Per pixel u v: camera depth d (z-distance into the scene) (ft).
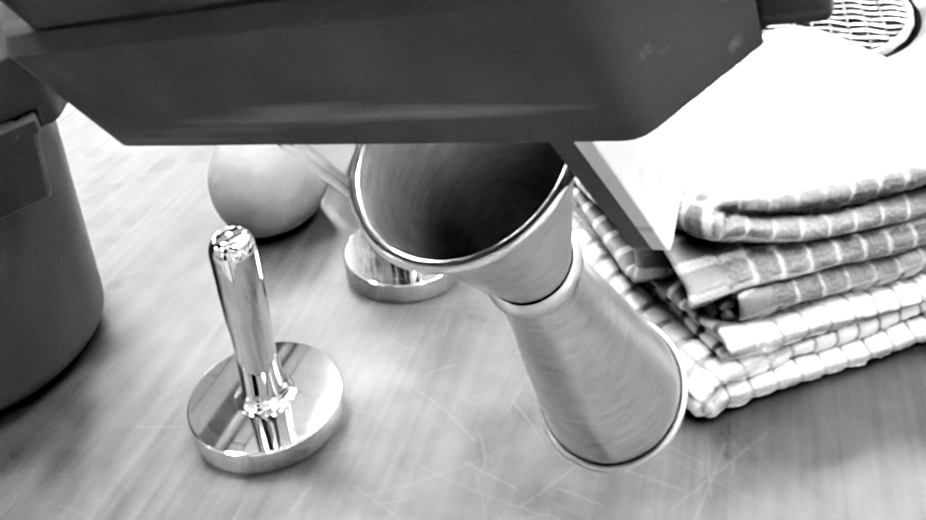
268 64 0.322
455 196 0.567
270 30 0.300
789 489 0.887
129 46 0.342
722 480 0.901
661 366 0.733
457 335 1.118
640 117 0.285
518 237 0.434
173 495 0.922
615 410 0.700
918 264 0.977
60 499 0.926
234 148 1.257
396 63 0.295
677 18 0.260
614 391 0.681
